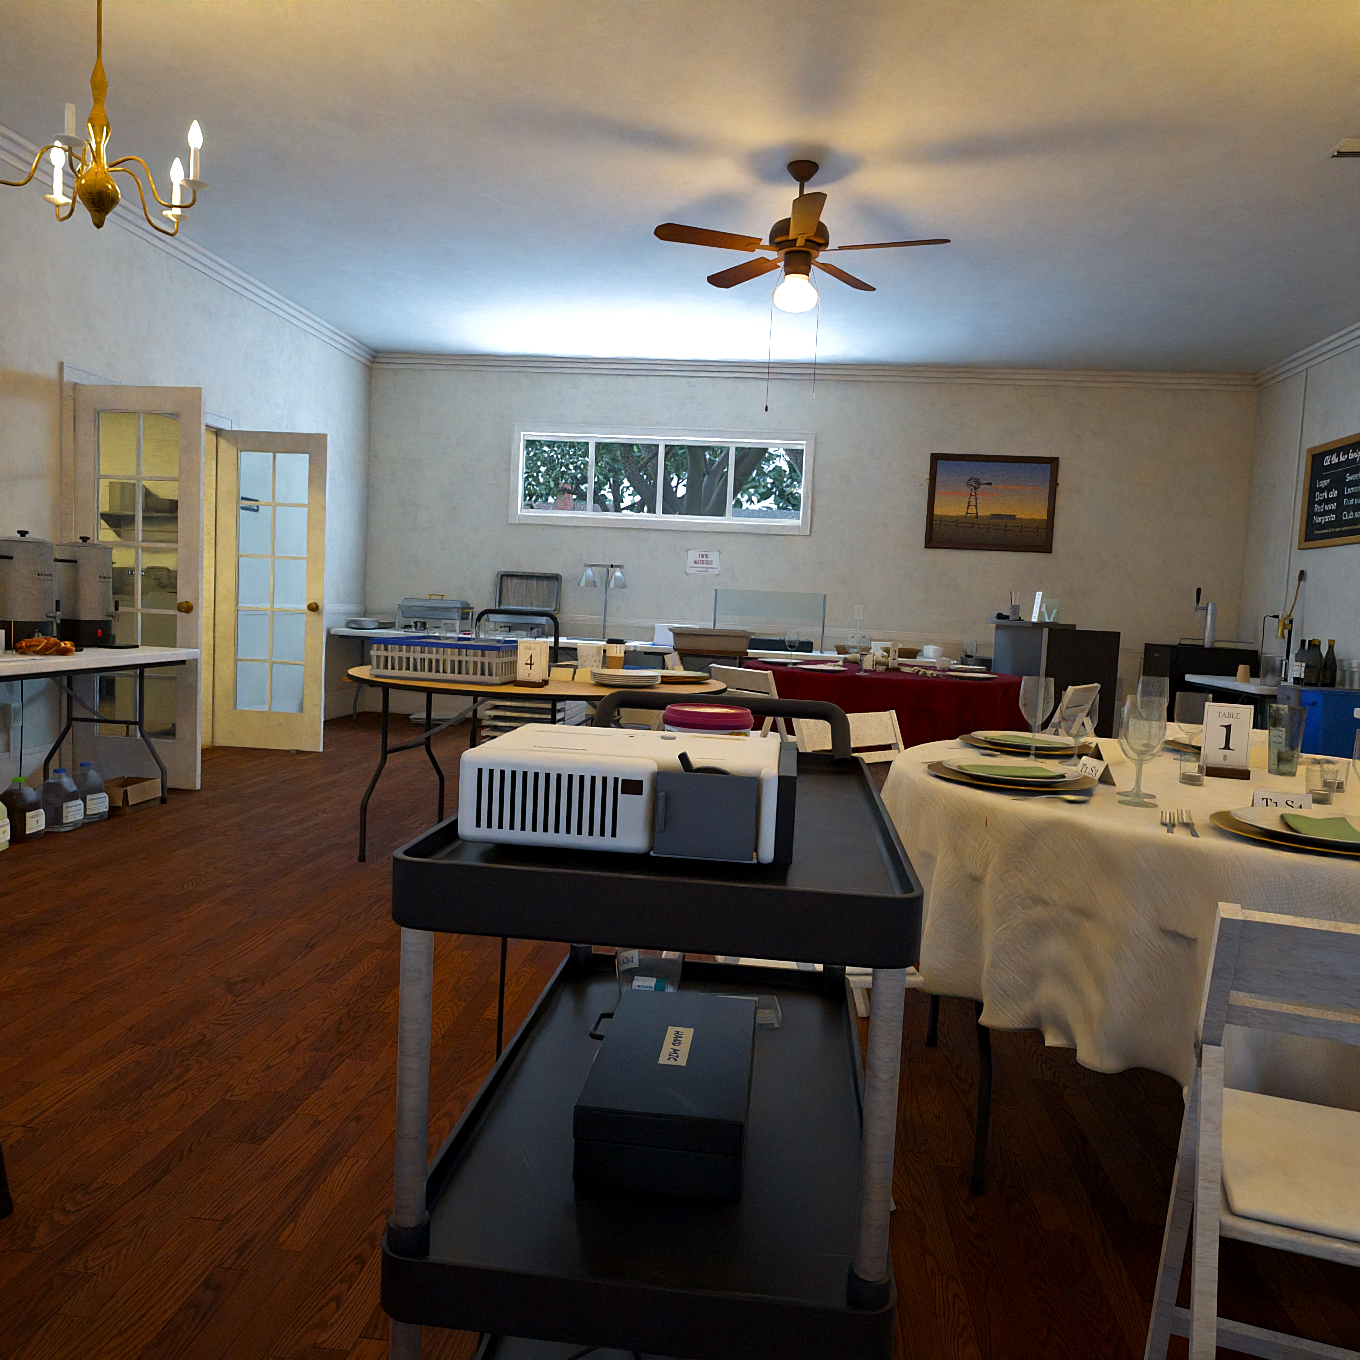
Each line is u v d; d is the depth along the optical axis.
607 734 1.111
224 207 5.503
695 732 1.250
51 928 3.191
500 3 3.468
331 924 3.356
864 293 6.456
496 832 0.952
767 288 6.450
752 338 7.683
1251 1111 1.407
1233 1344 1.408
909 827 2.098
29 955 2.959
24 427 4.957
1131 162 4.434
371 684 3.725
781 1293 0.890
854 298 6.570
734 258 5.919
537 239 5.762
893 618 8.535
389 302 7.188
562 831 0.946
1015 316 6.792
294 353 7.525
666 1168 1.020
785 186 4.867
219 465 6.675
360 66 3.935
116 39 3.824
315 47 3.812
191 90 4.196
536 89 4.048
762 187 4.892
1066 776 2.087
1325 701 5.802
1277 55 3.553
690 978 1.622
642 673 4.050
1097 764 2.148
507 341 8.142
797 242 4.521
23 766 5.058
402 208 5.391
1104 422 8.251
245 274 6.658
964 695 5.130
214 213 5.601
